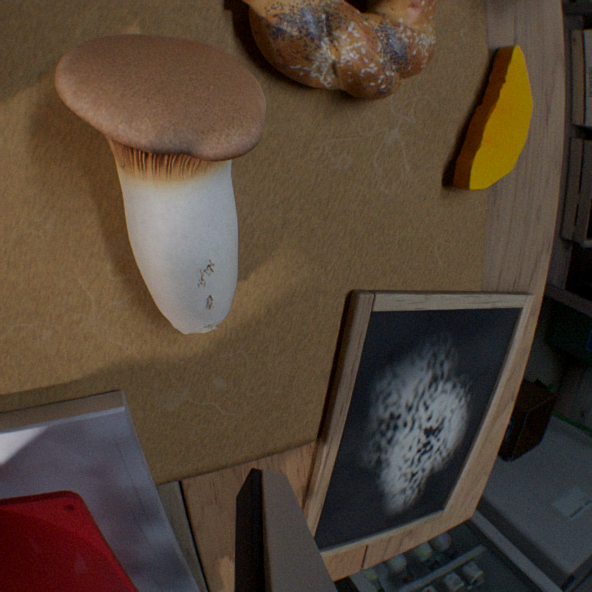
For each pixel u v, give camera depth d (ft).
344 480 0.874
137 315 0.586
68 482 0.564
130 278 0.564
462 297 0.804
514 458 5.628
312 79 0.527
